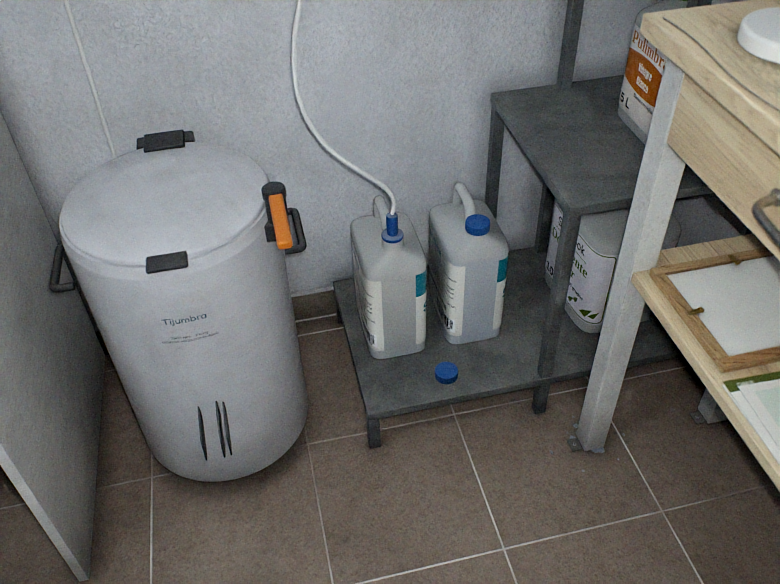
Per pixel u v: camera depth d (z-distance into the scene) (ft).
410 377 5.046
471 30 4.723
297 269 5.704
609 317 4.268
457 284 4.854
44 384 4.271
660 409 5.288
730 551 4.492
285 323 4.375
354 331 5.378
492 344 5.253
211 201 3.805
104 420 5.329
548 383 5.051
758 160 2.766
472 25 4.702
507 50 4.877
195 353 3.947
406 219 4.986
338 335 5.897
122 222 3.691
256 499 4.828
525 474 4.920
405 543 4.578
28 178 4.655
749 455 4.989
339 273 5.831
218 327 3.891
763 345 3.472
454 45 4.765
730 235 5.009
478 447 5.086
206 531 4.668
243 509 4.776
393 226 4.519
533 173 5.617
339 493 4.846
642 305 4.123
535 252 5.984
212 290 3.721
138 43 4.293
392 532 4.634
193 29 4.313
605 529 4.617
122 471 5.009
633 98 4.478
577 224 4.130
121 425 5.292
